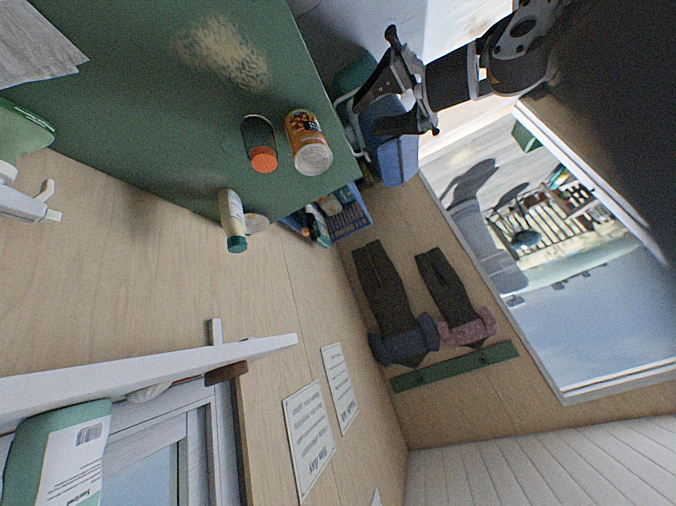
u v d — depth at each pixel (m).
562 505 0.745
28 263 0.273
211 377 0.357
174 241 0.471
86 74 0.282
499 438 1.171
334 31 0.967
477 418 1.226
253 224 0.664
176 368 0.253
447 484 0.965
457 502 0.864
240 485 0.409
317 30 0.945
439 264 1.462
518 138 1.986
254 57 0.322
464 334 1.296
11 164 0.263
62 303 0.285
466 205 3.032
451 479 0.987
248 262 0.672
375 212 1.832
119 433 0.301
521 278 2.664
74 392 0.179
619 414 1.058
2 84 0.264
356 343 1.255
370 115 0.958
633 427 0.989
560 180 3.333
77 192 0.350
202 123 0.378
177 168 0.435
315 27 0.935
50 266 0.289
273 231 0.910
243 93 0.359
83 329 0.292
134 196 0.433
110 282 0.340
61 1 0.230
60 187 0.333
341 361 0.963
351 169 0.603
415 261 1.601
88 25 0.249
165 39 0.278
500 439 1.161
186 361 0.266
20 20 0.230
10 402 0.152
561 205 3.325
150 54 0.285
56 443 0.180
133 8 0.249
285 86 0.370
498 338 1.303
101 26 0.253
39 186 0.312
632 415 1.044
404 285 1.576
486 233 2.979
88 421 0.202
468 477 0.972
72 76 0.280
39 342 0.255
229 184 0.512
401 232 1.703
